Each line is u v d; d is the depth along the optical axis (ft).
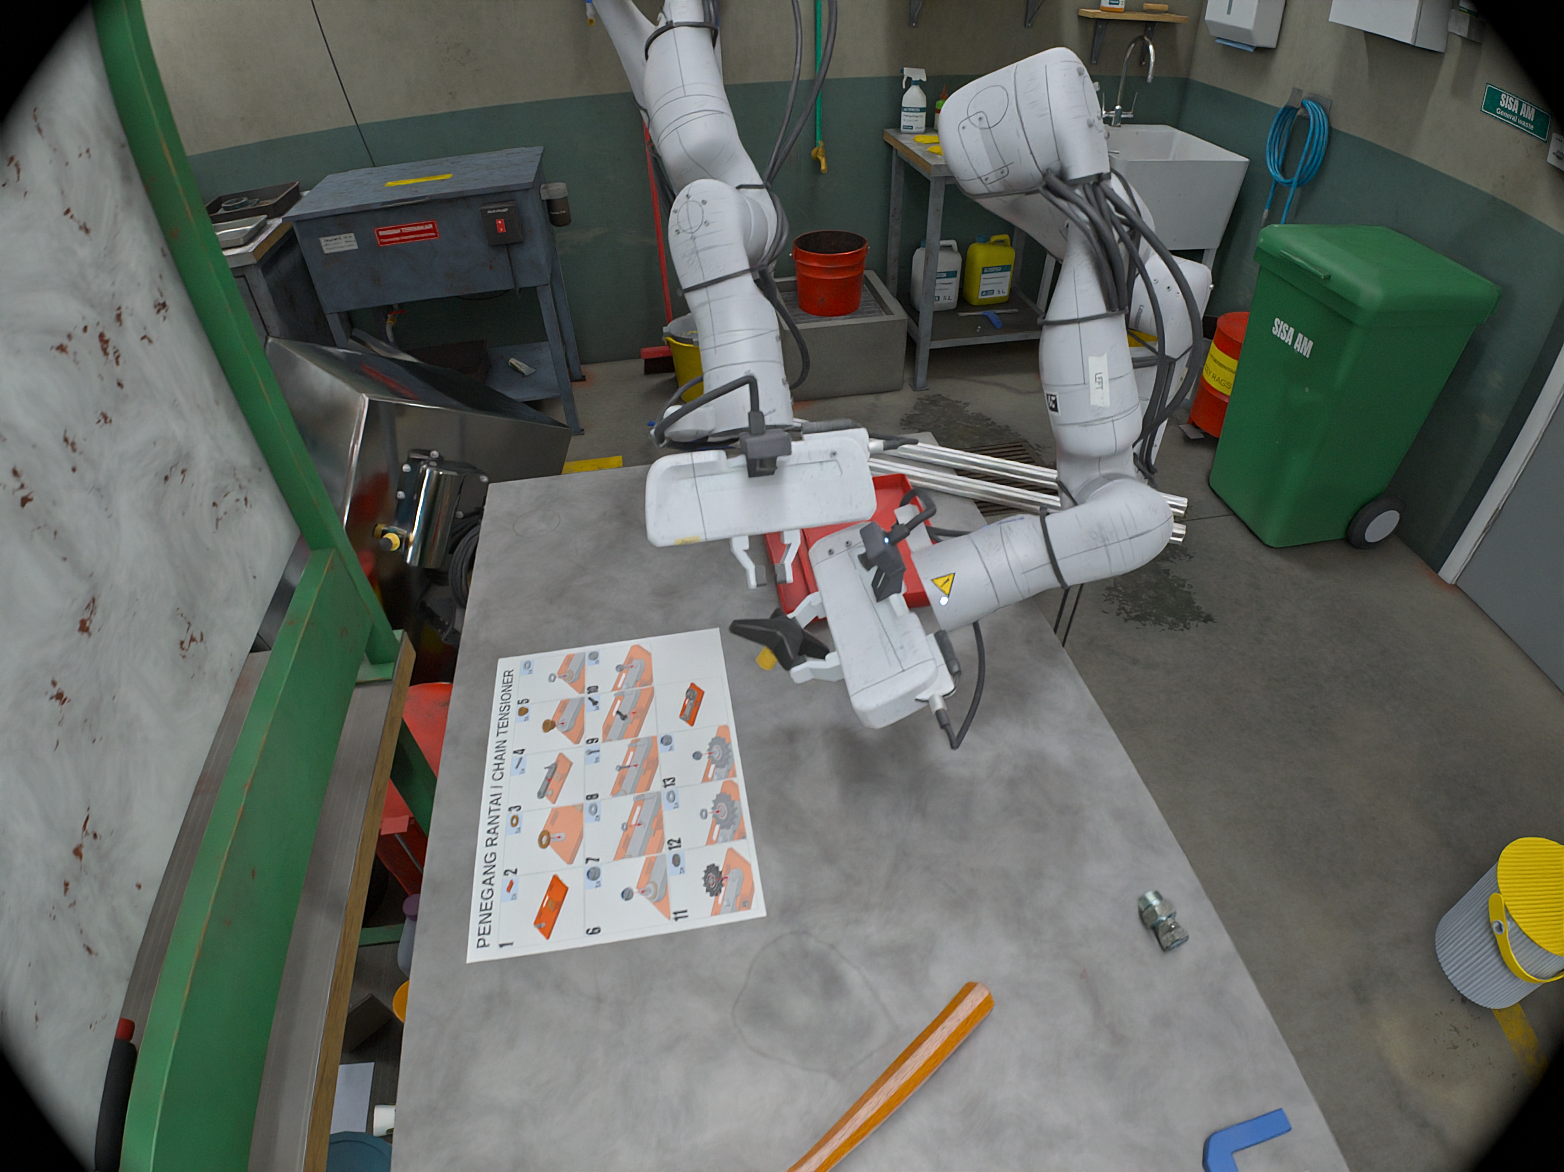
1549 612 6.166
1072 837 2.359
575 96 8.839
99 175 1.578
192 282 1.940
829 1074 1.888
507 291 10.074
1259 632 6.832
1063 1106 1.804
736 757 2.613
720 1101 1.846
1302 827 5.369
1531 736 5.801
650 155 2.962
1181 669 6.542
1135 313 2.873
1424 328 5.934
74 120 1.460
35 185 1.347
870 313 10.202
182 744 1.749
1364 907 4.880
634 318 10.785
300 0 7.569
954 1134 1.772
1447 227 6.542
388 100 8.459
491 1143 1.769
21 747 1.245
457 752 2.657
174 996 1.460
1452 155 6.277
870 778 2.540
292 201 8.471
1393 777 5.626
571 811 2.474
